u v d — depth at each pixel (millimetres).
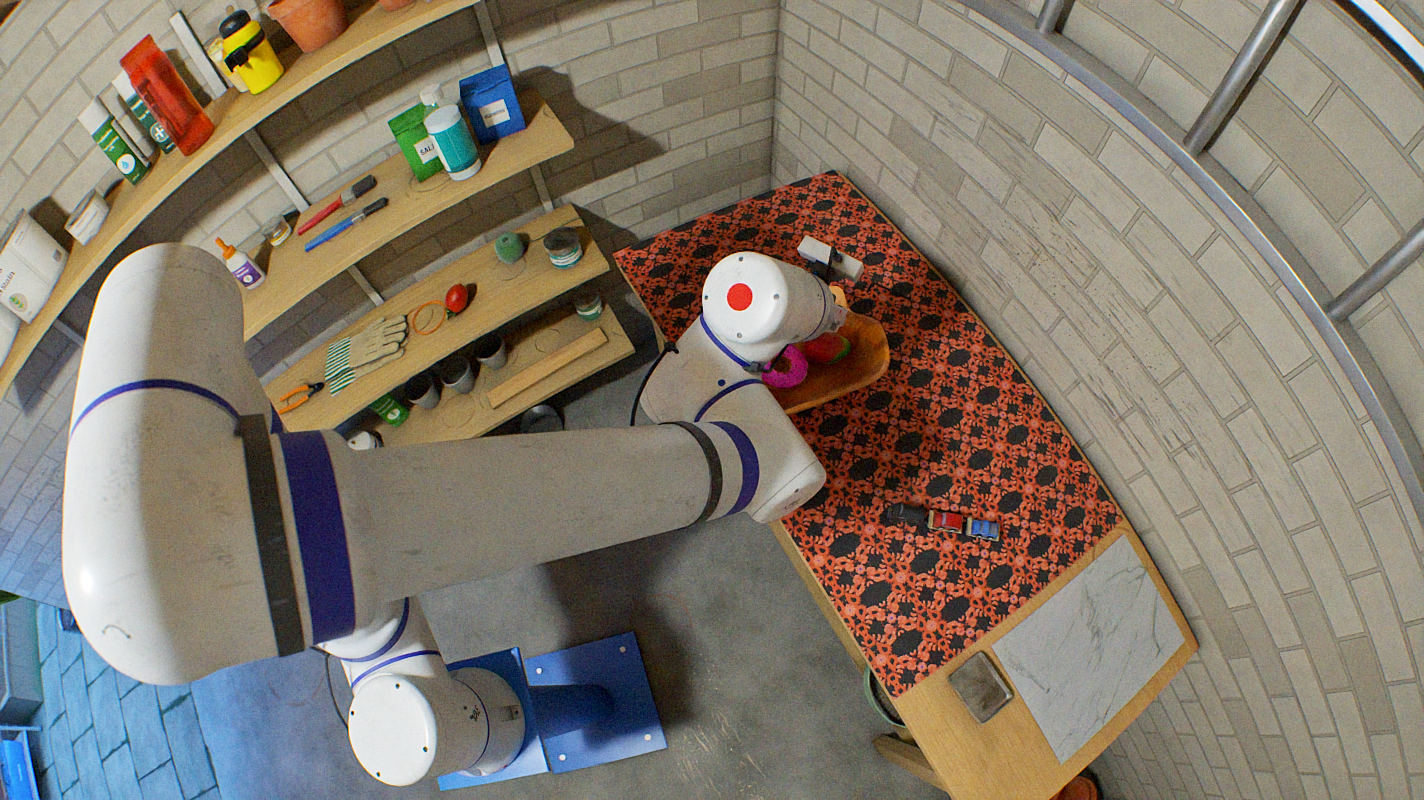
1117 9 461
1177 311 685
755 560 1835
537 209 1302
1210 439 730
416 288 1239
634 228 1561
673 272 1165
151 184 445
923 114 940
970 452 1034
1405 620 421
